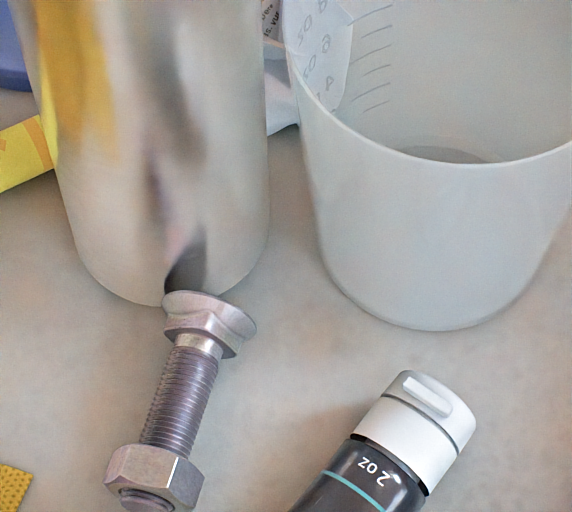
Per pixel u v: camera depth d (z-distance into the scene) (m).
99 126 0.313
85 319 0.391
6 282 0.398
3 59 0.426
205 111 0.314
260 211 0.374
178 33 0.287
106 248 0.364
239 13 0.298
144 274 0.369
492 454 0.369
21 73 0.426
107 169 0.328
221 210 0.351
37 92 0.321
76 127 0.317
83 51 0.290
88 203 0.348
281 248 0.402
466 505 0.362
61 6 0.279
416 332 0.388
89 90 0.302
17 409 0.377
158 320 0.391
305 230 0.405
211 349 0.366
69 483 0.366
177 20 0.284
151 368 0.383
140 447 0.347
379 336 0.387
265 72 0.414
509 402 0.377
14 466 0.369
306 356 0.384
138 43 0.286
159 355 0.385
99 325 0.390
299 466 0.368
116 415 0.376
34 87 0.321
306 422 0.374
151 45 0.287
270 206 0.410
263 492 0.364
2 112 0.429
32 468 0.368
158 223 0.346
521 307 0.392
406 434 0.344
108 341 0.388
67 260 0.401
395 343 0.386
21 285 0.397
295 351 0.385
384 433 0.345
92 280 0.398
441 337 0.387
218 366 0.383
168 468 0.344
